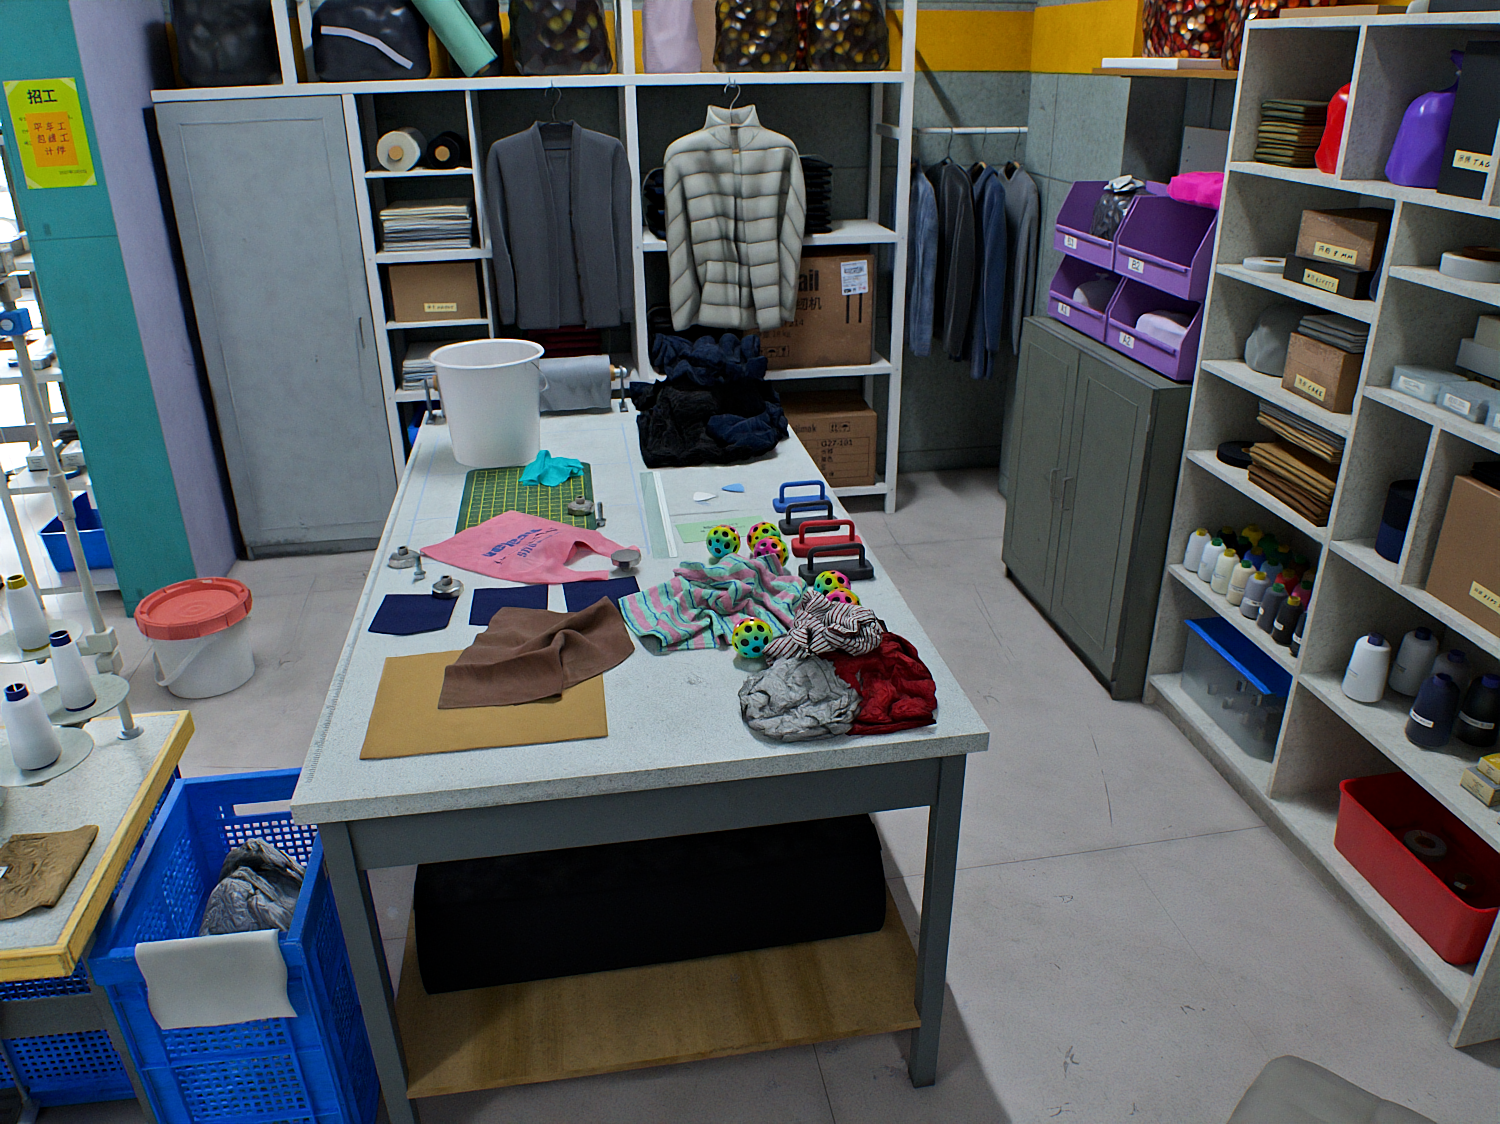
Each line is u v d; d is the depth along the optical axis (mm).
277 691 3242
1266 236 2599
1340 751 2541
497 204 3637
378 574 2123
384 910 2396
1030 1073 1989
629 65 3603
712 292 3855
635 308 3966
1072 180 3733
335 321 3782
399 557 2153
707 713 1664
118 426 3413
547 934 1866
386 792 1487
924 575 3932
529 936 1861
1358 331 2250
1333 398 2295
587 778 1524
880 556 4085
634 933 1892
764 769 1569
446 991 1895
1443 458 1975
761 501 2453
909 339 4230
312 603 3772
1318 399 2347
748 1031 1870
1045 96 3878
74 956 1292
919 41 4141
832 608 1736
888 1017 1894
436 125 3981
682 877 1919
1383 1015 2084
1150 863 2512
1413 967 2145
